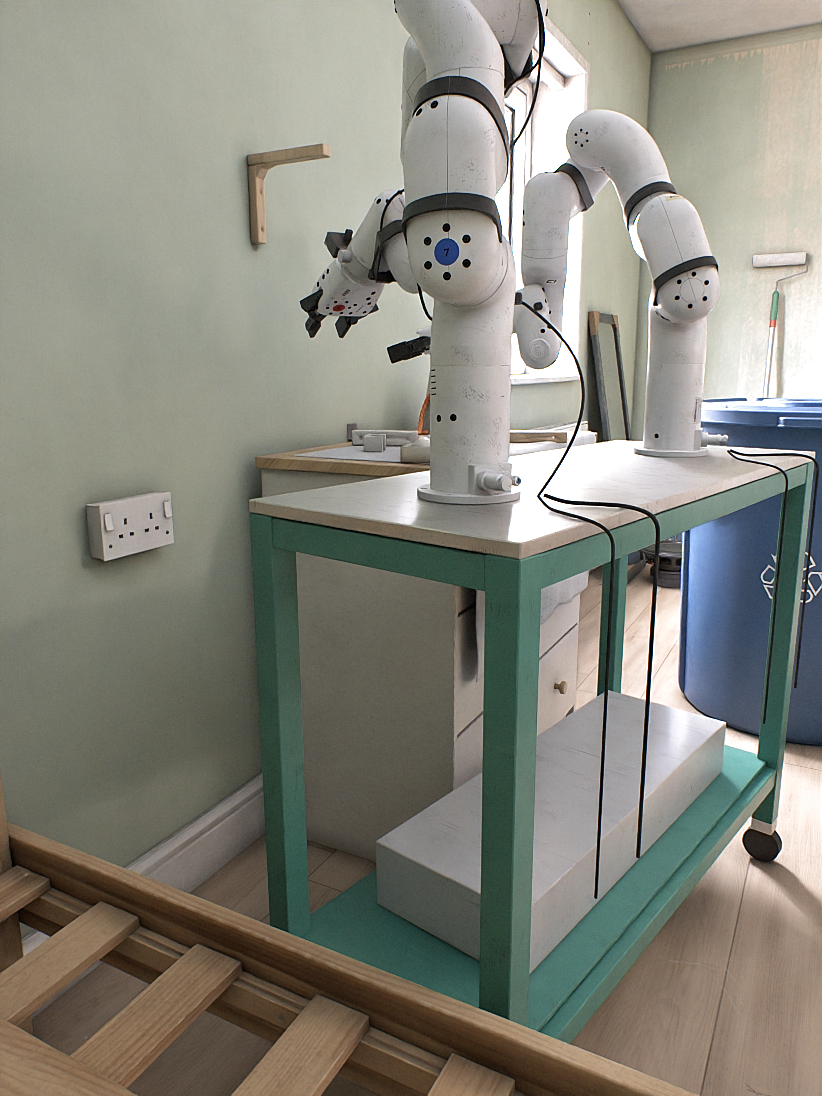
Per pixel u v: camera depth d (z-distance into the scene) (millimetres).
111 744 1341
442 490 948
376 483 1091
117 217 1248
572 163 1456
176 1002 871
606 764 1342
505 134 849
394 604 1473
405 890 1107
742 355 4028
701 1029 1205
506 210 3197
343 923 1113
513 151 3148
